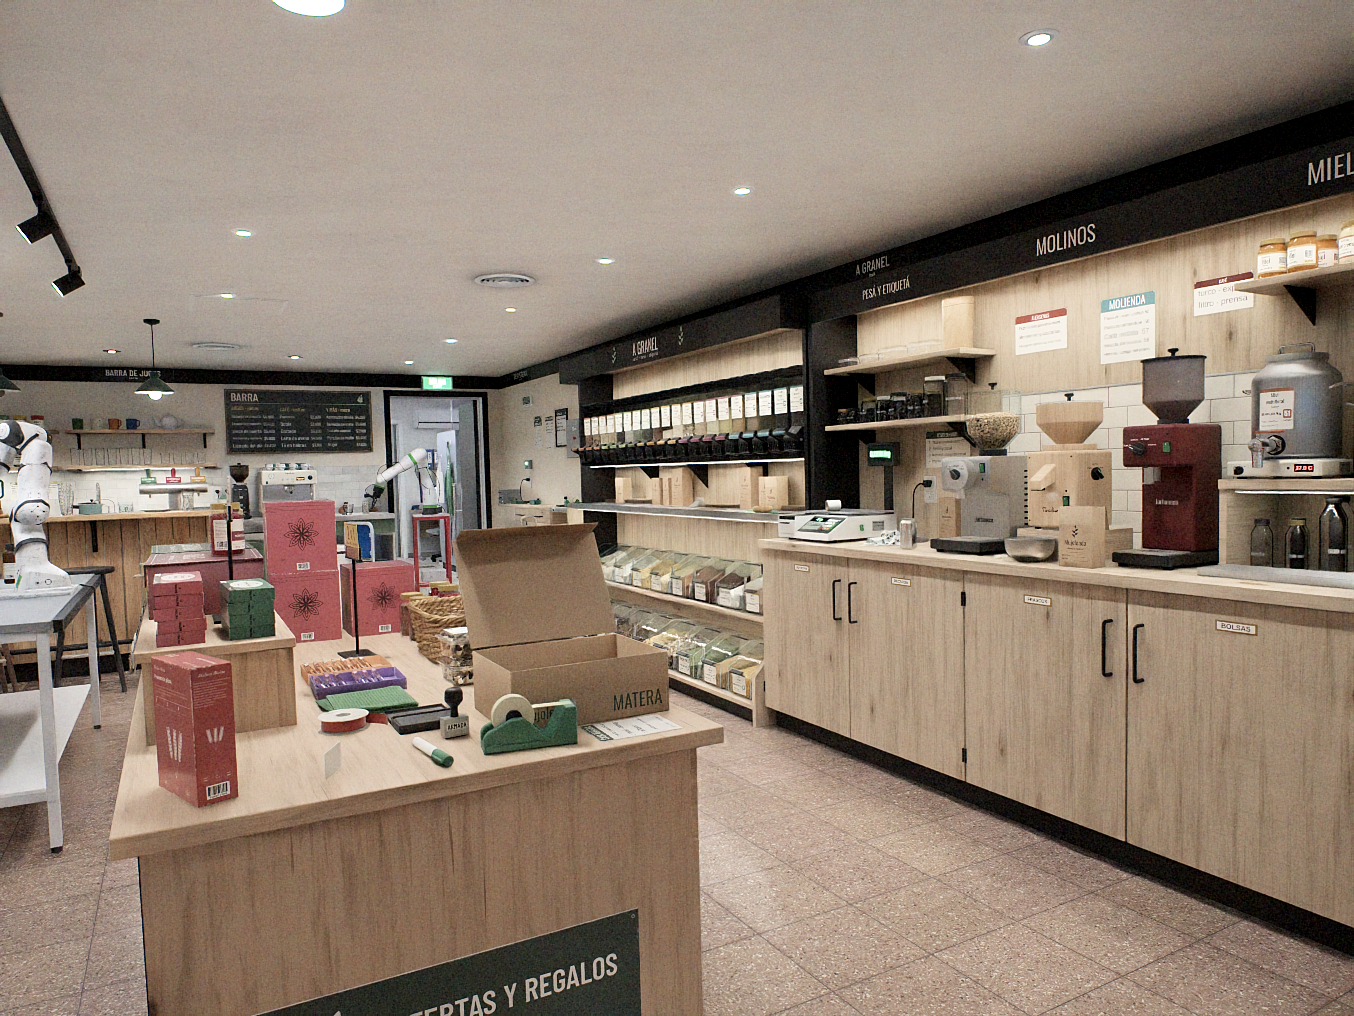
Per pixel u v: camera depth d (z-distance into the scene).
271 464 8.067
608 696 1.597
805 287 4.833
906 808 3.257
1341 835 2.161
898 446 4.103
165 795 1.271
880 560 3.528
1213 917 2.421
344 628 2.615
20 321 5.507
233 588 1.617
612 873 1.491
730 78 2.345
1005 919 2.445
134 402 7.870
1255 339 2.829
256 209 3.368
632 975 1.511
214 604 1.904
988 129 2.749
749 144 2.830
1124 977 2.153
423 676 1.990
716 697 4.702
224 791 1.245
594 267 4.488
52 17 1.935
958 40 2.161
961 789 3.326
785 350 5.004
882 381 4.334
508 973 1.405
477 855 1.379
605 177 3.114
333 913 1.279
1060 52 2.236
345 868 1.285
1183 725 2.498
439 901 1.352
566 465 7.938
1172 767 2.532
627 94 2.429
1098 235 2.979
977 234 3.793
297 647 2.369
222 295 4.885
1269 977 2.132
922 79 2.378
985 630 3.106
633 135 2.729
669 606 5.778
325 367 8.239
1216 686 2.413
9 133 2.510
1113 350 3.257
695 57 2.219
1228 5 2.016
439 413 13.684
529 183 3.157
